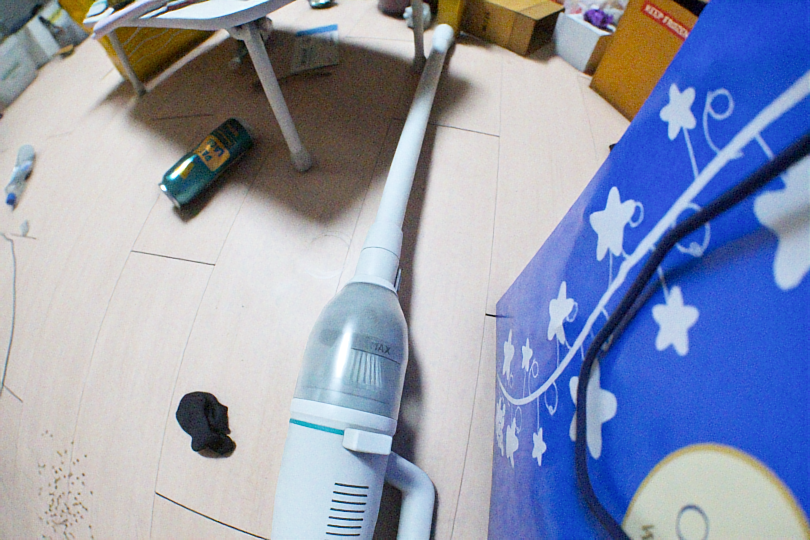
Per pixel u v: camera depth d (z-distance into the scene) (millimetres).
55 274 393
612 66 525
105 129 523
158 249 419
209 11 221
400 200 382
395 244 356
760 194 65
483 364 389
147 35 495
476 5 574
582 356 164
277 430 350
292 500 229
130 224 432
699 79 81
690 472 80
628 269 129
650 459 100
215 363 370
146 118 528
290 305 401
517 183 485
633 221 131
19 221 430
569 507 148
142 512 293
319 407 255
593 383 150
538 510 184
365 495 244
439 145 503
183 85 567
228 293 402
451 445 356
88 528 266
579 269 182
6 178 483
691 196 95
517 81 589
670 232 95
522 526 211
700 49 77
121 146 499
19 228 424
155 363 362
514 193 478
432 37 639
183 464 323
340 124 513
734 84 66
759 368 63
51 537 242
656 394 105
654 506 91
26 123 579
